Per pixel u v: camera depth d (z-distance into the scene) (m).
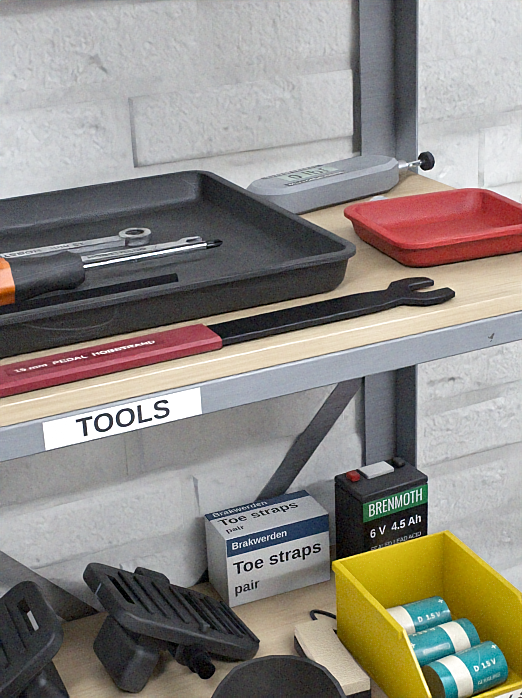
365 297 0.765
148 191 0.976
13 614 0.979
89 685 1.016
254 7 1.007
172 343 0.702
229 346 0.716
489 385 1.239
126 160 1.004
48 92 0.959
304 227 0.840
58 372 0.670
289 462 1.159
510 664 1.005
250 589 1.113
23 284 0.777
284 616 1.095
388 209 0.907
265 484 1.158
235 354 0.704
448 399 1.228
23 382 0.662
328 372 0.733
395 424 1.192
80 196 0.954
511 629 0.993
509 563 1.336
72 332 0.720
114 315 0.727
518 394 1.264
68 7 0.945
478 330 0.772
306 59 1.044
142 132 0.996
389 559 1.054
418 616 1.027
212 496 1.137
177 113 1.003
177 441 1.101
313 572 1.135
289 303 0.778
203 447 1.115
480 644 0.985
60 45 0.949
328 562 1.138
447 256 0.828
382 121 1.080
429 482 1.250
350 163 1.009
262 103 1.033
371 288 0.798
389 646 0.965
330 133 1.070
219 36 1.003
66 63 0.956
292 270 0.768
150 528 1.118
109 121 0.985
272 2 1.013
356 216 0.873
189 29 0.989
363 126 1.074
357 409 1.181
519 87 1.142
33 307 0.772
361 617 1.005
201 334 0.713
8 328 0.701
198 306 0.750
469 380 1.225
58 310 0.705
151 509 1.112
